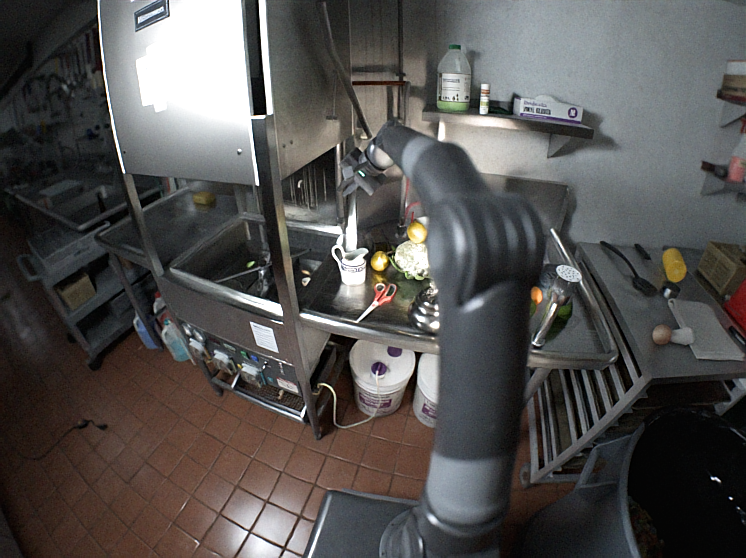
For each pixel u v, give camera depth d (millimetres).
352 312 823
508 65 975
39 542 377
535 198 1103
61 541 424
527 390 672
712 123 629
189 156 658
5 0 1081
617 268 746
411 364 1161
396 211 1347
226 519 747
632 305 582
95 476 759
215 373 1312
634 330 504
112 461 865
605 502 282
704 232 789
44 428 875
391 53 1125
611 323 634
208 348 1082
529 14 857
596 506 300
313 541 318
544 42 880
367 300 868
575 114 804
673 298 534
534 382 648
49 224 1709
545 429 835
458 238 217
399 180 1348
